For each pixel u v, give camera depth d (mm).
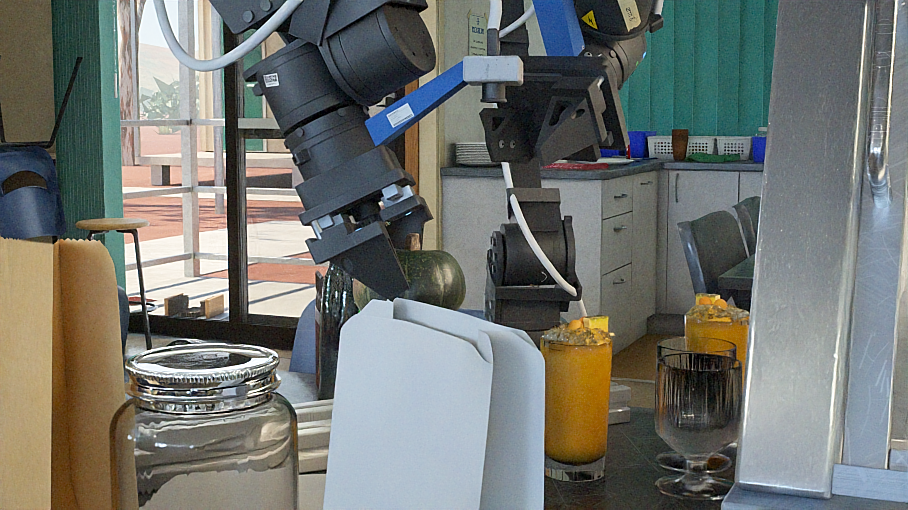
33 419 728
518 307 1311
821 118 611
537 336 1309
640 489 1123
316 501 953
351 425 630
